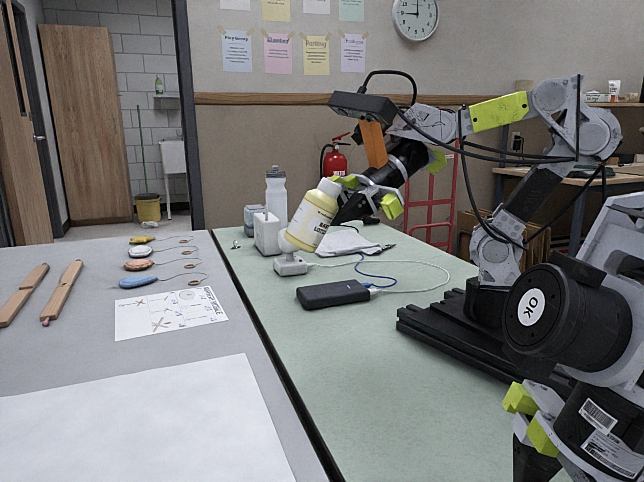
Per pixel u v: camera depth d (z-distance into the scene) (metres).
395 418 0.569
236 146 2.521
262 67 2.463
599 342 0.246
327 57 2.573
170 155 4.858
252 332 0.801
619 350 0.248
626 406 0.266
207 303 0.927
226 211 2.594
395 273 1.098
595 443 0.277
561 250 3.036
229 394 0.620
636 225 0.299
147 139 5.278
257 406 0.593
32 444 0.527
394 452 0.512
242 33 2.382
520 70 3.061
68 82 4.397
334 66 2.602
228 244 1.363
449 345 0.716
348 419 0.568
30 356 0.726
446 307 0.766
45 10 4.631
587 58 3.237
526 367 0.264
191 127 2.401
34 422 0.566
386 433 0.543
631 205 0.290
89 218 4.771
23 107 2.819
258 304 0.922
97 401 0.607
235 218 2.623
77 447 0.522
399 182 0.684
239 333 0.798
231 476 0.478
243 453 0.511
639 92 3.501
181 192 5.565
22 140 2.643
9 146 2.312
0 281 1.065
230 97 2.436
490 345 0.655
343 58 2.607
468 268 1.130
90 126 4.559
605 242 0.288
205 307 0.908
